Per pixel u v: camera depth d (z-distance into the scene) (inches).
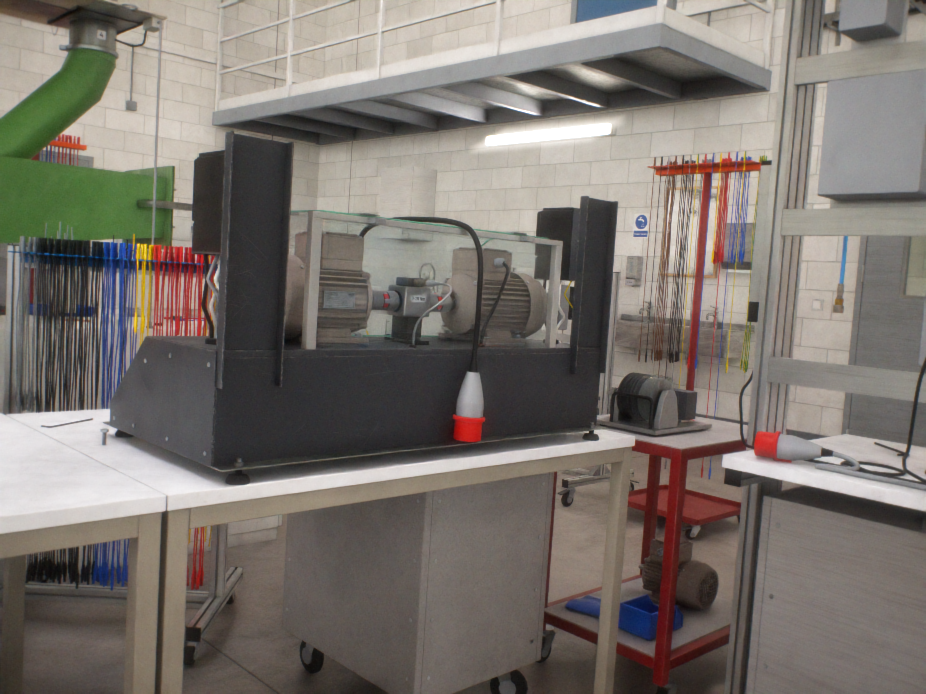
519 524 86.09
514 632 87.16
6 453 60.20
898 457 82.12
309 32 403.24
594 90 283.30
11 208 115.02
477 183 336.42
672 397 94.37
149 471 57.69
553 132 304.22
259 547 136.71
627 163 285.79
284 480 57.67
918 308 221.18
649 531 114.02
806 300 242.48
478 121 328.55
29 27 322.42
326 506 60.37
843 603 73.38
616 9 287.02
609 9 289.07
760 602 78.78
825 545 74.46
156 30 123.40
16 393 98.67
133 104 349.14
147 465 59.35
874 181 71.78
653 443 88.82
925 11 82.17
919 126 69.24
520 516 86.07
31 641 98.34
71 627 102.74
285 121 364.95
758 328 82.60
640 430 93.02
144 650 52.22
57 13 122.29
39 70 326.18
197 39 366.88
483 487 82.06
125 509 50.41
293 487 58.17
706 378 265.14
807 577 75.61
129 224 125.89
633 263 279.70
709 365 264.38
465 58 262.74
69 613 106.73
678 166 165.58
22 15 126.42
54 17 124.45
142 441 67.15
